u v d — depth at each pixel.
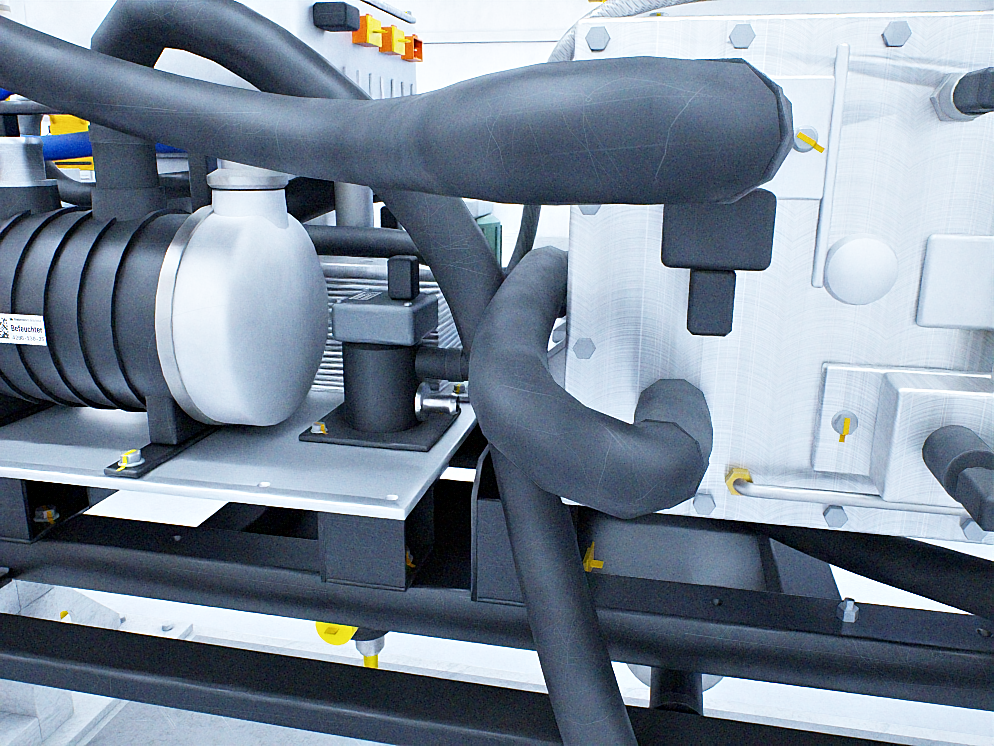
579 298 0.460
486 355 0.394
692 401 0.427
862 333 0.433
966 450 0.361
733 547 0.867
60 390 0.645
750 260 0.387
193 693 0.653
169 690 0.657
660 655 0.656
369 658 0.938
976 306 0.411
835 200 0.419
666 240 0.394
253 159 0.506
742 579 0.802
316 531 0.893
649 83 0.245
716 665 0.648
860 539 0.645
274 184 0.613
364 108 0.431
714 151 0.259
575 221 0.450
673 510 0.480
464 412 0.743
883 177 0.412
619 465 0.341
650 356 0.460
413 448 0.643
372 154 0.409
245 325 0.582
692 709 0.694
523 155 0.266
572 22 7.752
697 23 0.412
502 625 0.680
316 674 0.670
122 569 0.751
